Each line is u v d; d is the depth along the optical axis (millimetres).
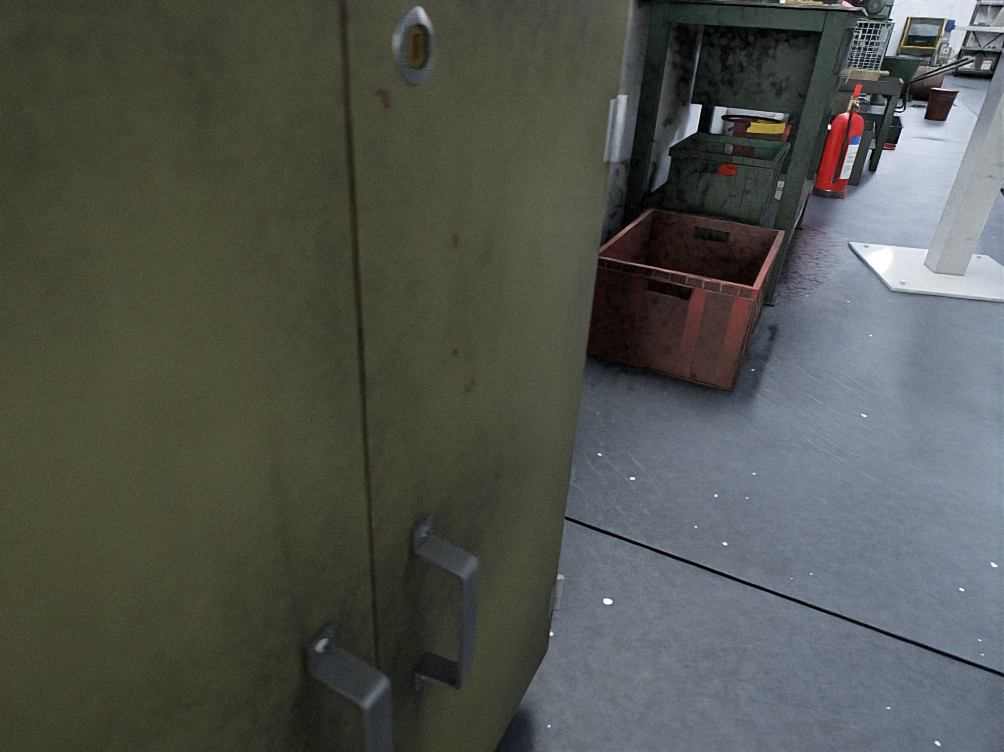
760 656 917
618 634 937
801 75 2219
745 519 1167
